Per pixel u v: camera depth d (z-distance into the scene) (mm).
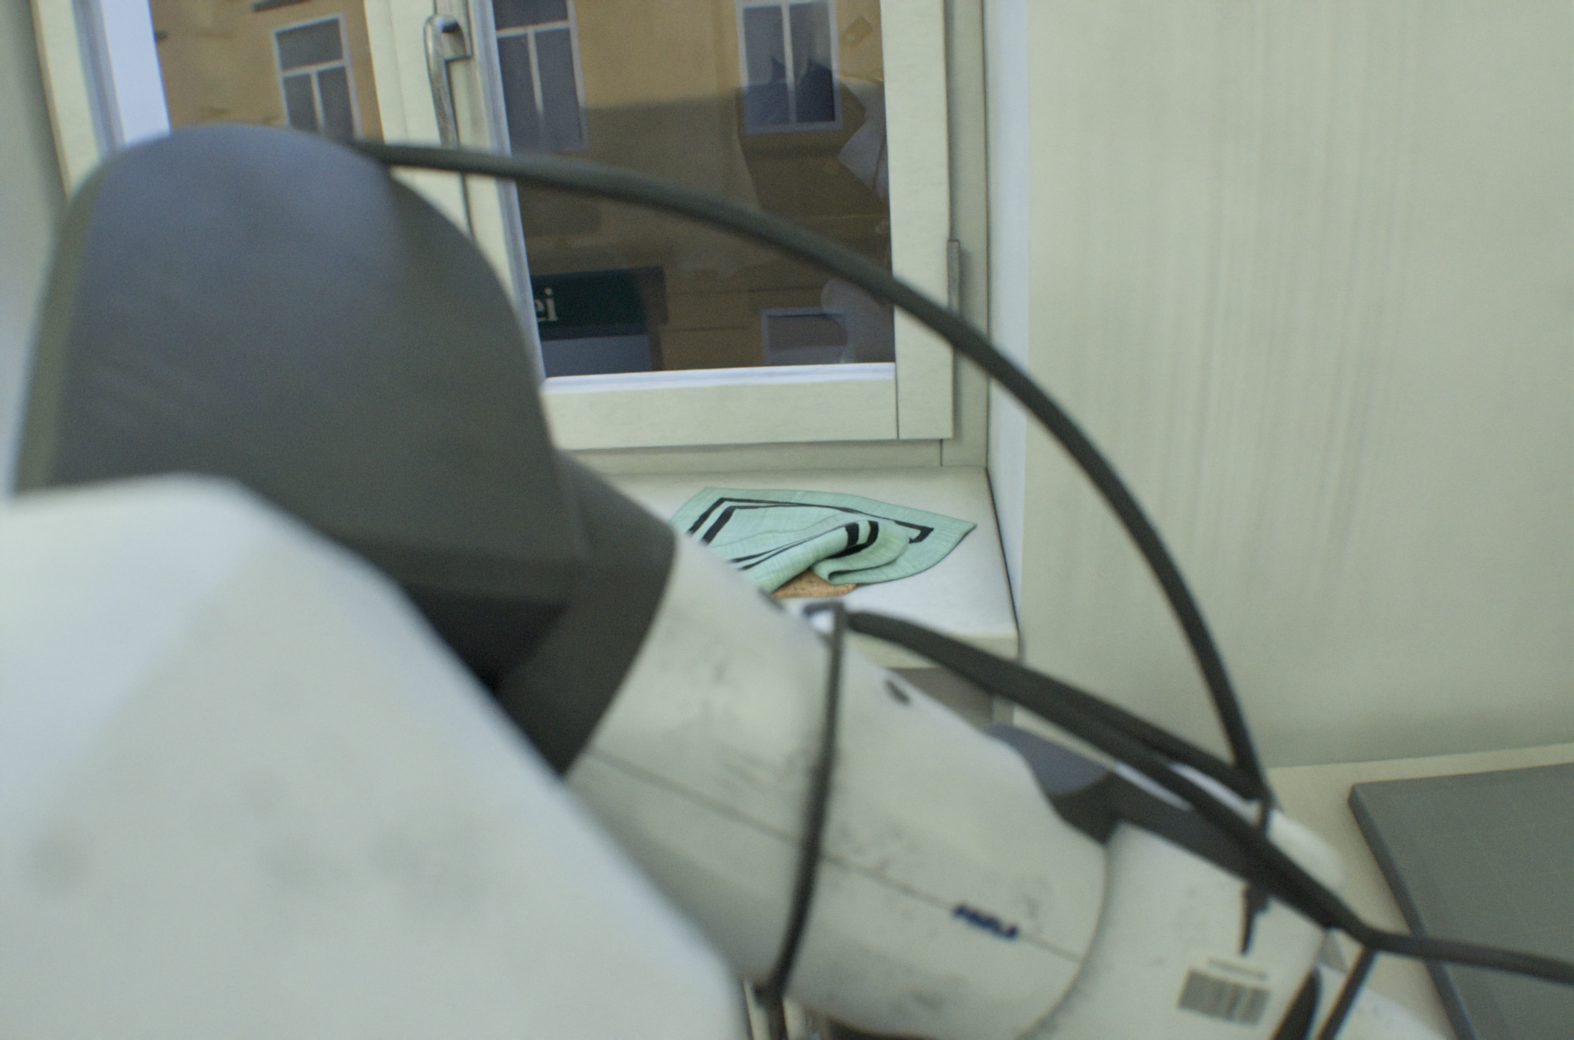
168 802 52
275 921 52
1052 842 237
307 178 175
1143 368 660
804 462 1064
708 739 195
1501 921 542
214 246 148
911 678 1034
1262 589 728
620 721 185
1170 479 695
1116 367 661
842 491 1005
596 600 188
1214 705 225
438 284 184
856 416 1010
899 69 852
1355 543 702
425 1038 53
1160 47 563
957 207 927
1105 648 764
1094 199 612
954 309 939
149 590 63
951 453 1044
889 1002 221
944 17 847
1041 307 648
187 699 59
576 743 182
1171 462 689
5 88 867
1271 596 730
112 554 66
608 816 188
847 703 216
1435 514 684
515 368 185
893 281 199
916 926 215
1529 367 624
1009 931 225
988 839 224
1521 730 767
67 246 129
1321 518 696
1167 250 621
